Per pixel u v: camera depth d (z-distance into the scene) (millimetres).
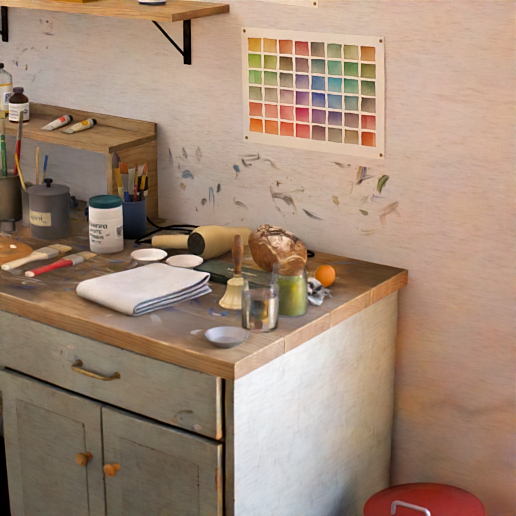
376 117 3023
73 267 3027
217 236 3066
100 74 3558
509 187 2831
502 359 2886
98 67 3559
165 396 2565
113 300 2725
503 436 2903
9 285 2890
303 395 2695
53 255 3003
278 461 2639
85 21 3569
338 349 2797
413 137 2971
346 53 3053
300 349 2666
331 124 3104
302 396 2692
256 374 2539
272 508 2639
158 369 2567
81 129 3442
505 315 2870
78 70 3608
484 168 2865
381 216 3050
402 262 3028
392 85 2990
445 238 2948
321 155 3137
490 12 2812
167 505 2604
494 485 2930
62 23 3625
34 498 2872
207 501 2535
